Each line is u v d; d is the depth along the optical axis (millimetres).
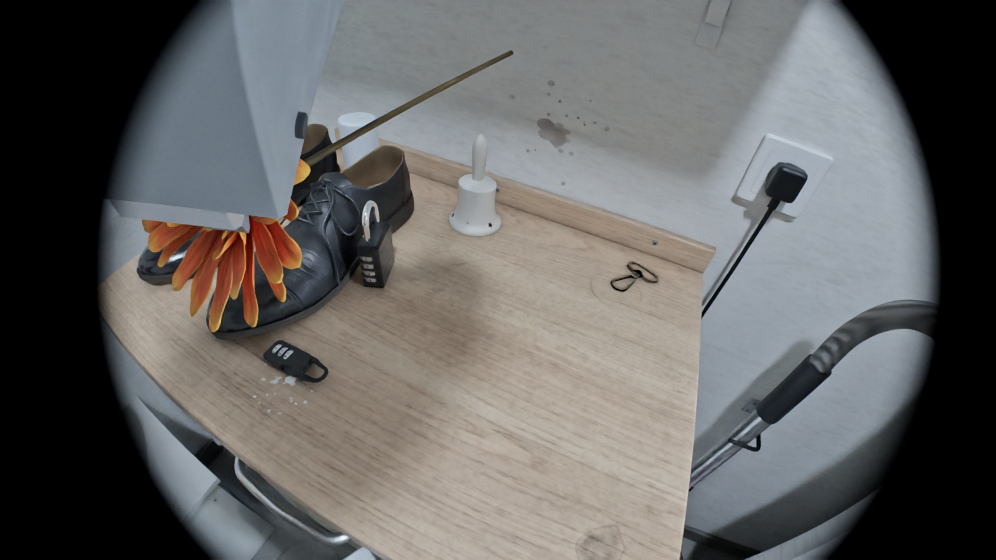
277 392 297
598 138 480
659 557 241
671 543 249
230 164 60
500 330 384
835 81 335
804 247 448
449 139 571
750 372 595
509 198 568
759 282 501
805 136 379
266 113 53
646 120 443
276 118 59
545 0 407
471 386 330
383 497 250
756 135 401
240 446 257
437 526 242
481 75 492
